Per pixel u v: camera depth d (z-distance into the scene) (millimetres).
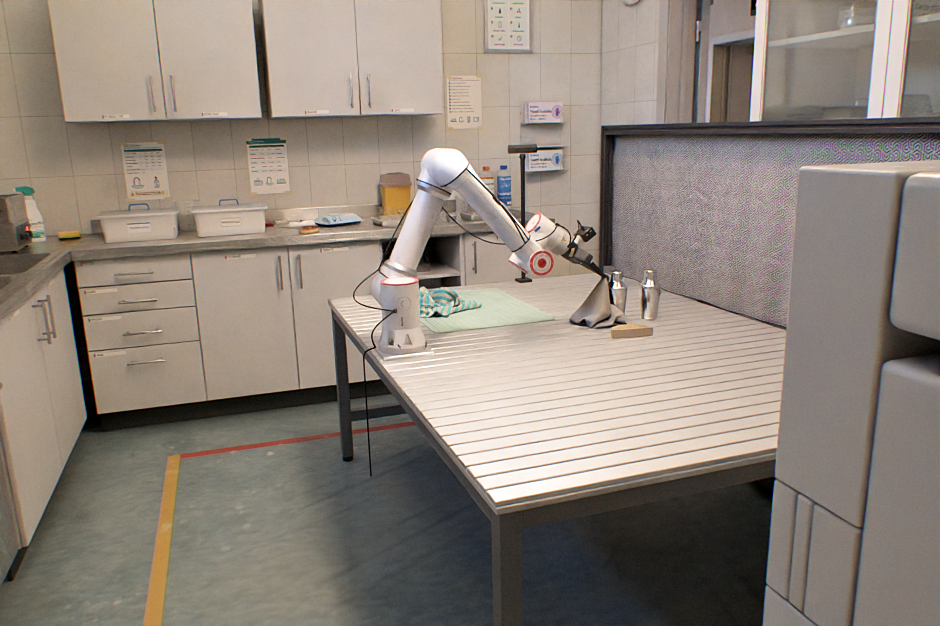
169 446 3458
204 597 2313
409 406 1980
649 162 3096
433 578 2380
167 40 3572
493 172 4540
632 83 4270
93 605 2287
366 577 2395
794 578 490
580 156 4688
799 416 471
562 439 1643
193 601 2295
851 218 416
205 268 3572
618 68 4400
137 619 2215
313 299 3761
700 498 2839
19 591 2368
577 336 2453
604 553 2492
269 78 3748
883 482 413
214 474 3158
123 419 3670
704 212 2805
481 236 3956
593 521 2696
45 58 3711
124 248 3413
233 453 3362
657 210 3087
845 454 438
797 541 484
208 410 3785
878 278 403
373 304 2984
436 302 2906
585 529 2644
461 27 4291
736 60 7366
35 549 2611
